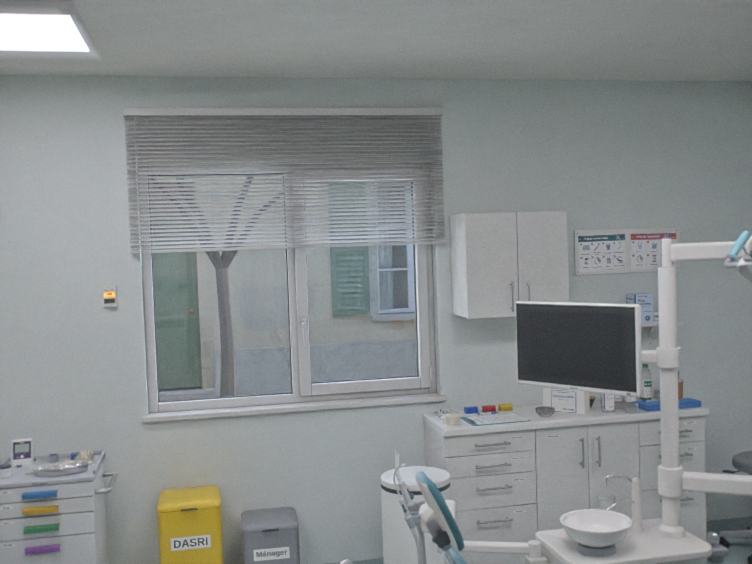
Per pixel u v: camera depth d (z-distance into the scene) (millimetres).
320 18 3385
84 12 3193
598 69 4581
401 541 4053
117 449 4409
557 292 4577
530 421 4454
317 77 4541
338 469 4659
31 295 4291
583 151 4886
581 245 4892
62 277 4318
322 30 3572
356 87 4595
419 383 4791
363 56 4081
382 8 3274
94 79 4312
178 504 4169
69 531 3853
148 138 4379
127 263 4382
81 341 4350
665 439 2998
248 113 4421
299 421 4603
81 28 3250
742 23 3693
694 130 5028
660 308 2987
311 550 4646
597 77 4805
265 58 4053
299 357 4643
